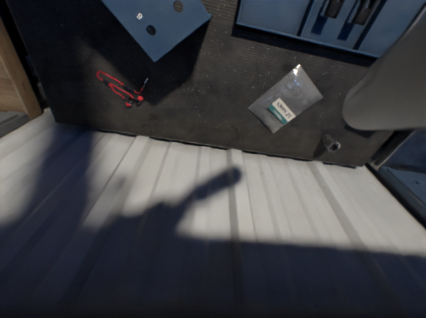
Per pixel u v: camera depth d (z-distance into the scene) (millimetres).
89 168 416
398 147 566
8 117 429
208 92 448
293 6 350
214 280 300
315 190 516
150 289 276
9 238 290
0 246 283
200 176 463
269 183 492
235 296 286
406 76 58
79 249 281
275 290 306
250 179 499
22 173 375
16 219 316
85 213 343
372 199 535
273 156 603
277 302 294
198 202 402
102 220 319
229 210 408
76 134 494
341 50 401
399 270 381
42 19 356
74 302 250
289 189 498
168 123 494
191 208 393
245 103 467
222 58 404
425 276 377
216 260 324
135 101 455
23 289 254
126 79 424
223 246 345
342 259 373
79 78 420
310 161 601
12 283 257
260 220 405
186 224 364
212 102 463
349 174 610
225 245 347
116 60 400
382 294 336
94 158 440
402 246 420
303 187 506
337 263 357
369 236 406
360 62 417
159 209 371
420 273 379
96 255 291
